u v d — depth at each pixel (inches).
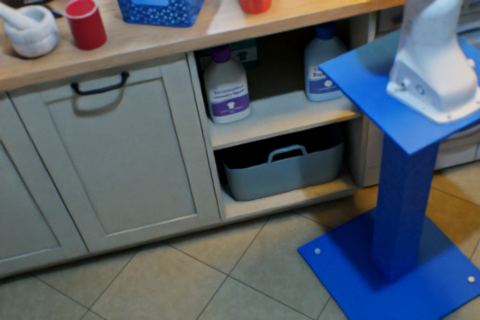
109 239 81.94
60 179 71.82
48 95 62.75
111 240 82.19
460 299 77.92
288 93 78.74
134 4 60.80
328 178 85.66
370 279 80.87
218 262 85.21
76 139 68.31
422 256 82.35
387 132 53.28
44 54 60.63
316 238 85.68
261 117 76.43
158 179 75.97
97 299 83.25
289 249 85.51
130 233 81.99
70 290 84.49
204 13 62.93
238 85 72.34
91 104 65.20
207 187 78.58
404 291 79.33
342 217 88.13
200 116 69.41
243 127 75.61
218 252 86.25
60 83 62.00
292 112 76.50
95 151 70.25
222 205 81.92
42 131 66.00
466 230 84.89
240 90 73.02
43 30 58.58
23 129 65.24
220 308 80.69
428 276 80.38
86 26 58.69
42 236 79.01
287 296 80.92
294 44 84.86
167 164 74.38
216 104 73.71
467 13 70.14
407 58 53.65
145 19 62.17
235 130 75.41
